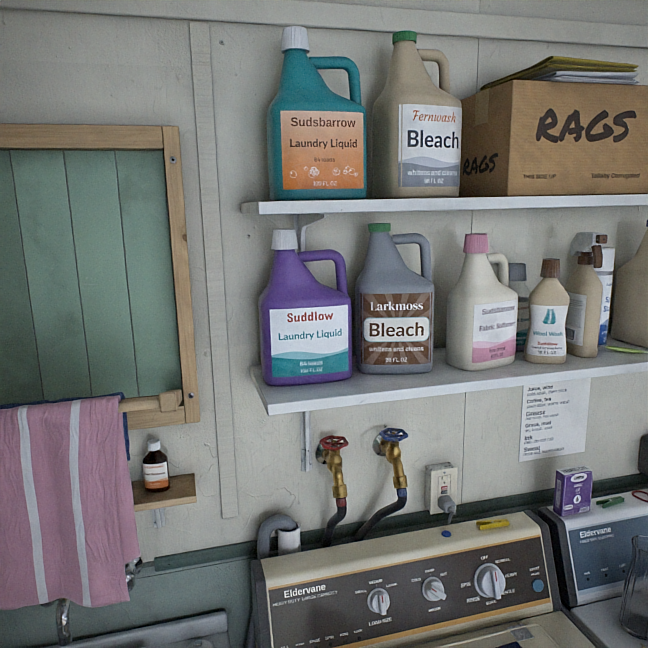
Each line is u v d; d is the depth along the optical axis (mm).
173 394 647
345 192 959
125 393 1093
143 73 992
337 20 1048
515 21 1140
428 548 1185
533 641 1122
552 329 1103
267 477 1219
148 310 1072
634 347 1230
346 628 1115
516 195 988
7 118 952
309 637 1096
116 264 1040
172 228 1022
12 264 994
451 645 1116
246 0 1000
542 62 968
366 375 1070
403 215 1177
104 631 1193
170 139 990
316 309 993
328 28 1055
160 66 997
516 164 975
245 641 1290
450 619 1169
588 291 1125
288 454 1221
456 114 996
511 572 1217
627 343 1265
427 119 970
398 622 1142
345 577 1130
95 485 636
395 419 1274
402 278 1039
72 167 987
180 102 1018
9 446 607
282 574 1109
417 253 1203
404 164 974
